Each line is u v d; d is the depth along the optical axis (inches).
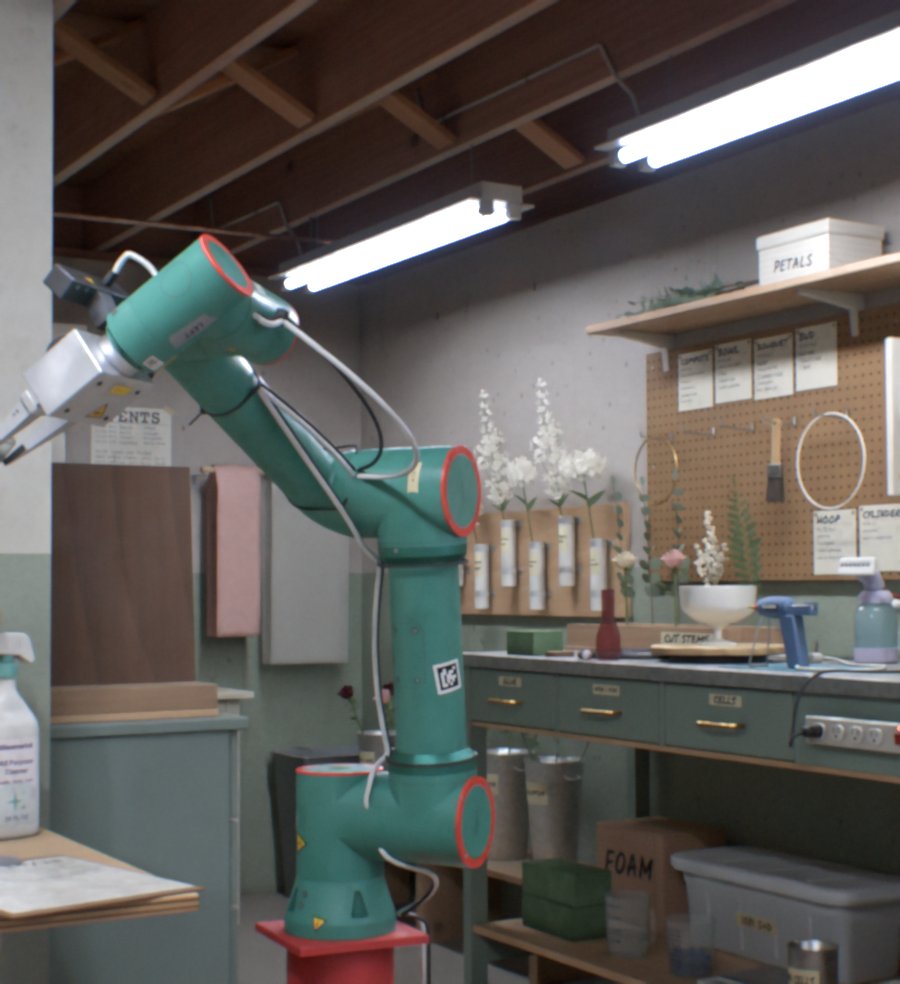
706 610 141.60
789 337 158.02
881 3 139.69
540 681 153.79
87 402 69.03
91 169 213.87
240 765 226.26
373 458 83.35
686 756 172.32
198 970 103.69
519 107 158.76
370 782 83.98
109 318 68.42
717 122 131.25
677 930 140.96
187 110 187.67
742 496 163.81
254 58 169.36
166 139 196.17
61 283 67.84
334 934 83.76
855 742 116.59
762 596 162.45
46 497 93.10
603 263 186.47
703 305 157.19
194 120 188.44
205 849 104.22
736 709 129.70
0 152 92.48
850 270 140.28
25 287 92.92
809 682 121.47
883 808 148.02
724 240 168.25
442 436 217.31
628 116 170.55
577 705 148.54
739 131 133.81
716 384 167.41
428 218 169.27
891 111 148.43
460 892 198.02
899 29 112.36
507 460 199.67
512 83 159.92
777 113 129.68
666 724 137.34
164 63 151.37
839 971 138.01
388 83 147.79
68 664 105.94
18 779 86.25
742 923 147.98
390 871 219.32
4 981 90.94
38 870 75.44
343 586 235.20
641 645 162.52
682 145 140.02
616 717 143.41
